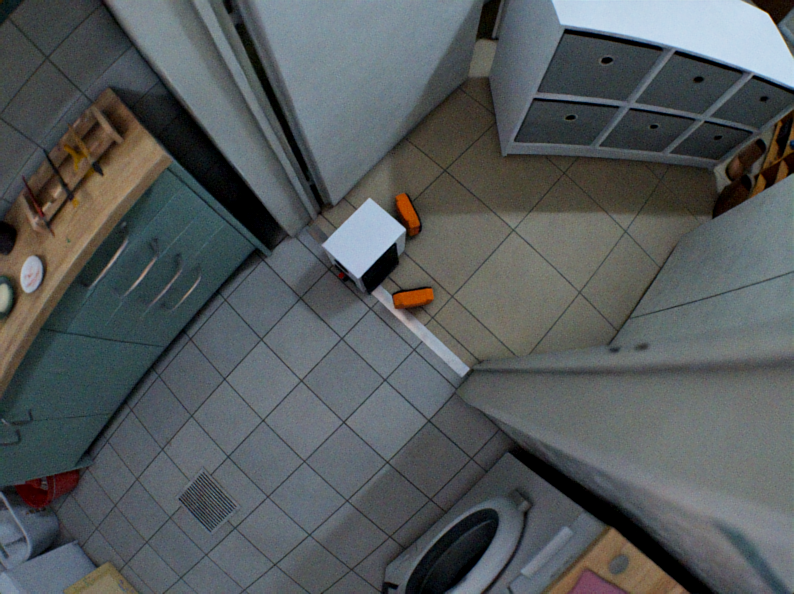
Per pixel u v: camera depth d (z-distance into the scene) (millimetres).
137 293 1001
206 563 1347
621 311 1502
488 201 1576
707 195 1584
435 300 1516
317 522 1385
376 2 830
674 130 1320
